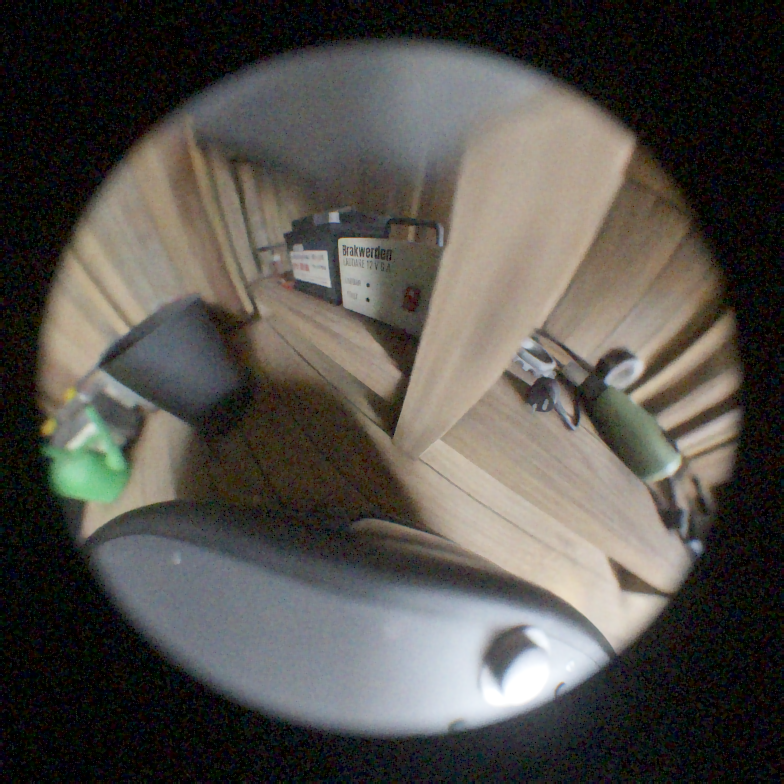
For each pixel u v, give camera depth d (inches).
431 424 7.58
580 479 4.09
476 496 10.92
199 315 7.29
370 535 3.09
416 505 10.50
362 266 7.62
